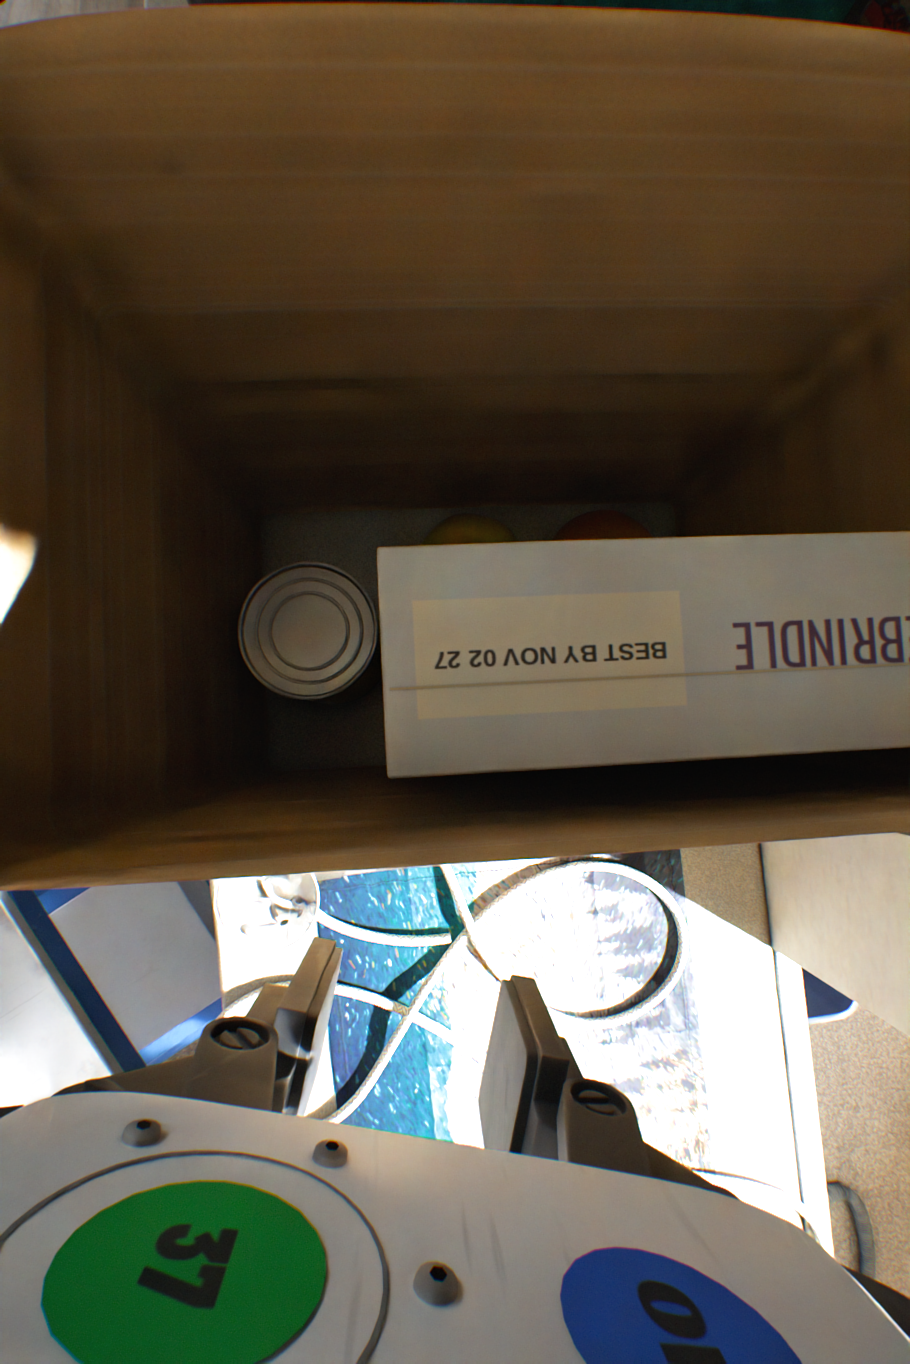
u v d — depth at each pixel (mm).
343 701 425
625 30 143
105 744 220
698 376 299
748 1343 52
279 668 347
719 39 146
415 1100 445
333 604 351
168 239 198
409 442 356
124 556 242
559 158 177
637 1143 94
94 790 214
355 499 440
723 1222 70
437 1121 445
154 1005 1008
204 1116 70
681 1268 60
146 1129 64
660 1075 457
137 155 168
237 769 379
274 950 315
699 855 467
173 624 288
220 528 364
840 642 186
